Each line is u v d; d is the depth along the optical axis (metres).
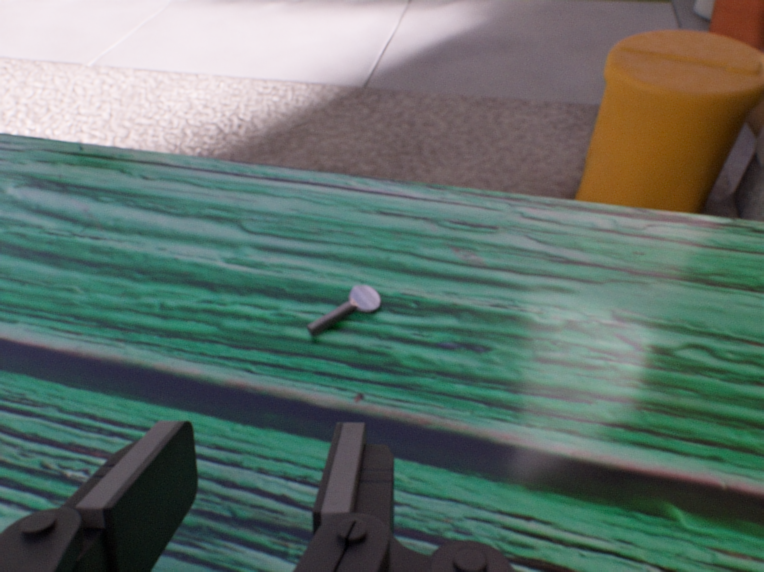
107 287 0.280
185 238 0.304
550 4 2.616
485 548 0.086
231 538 0.192
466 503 0.197
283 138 1.896
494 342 0.246
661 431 0.213
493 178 1.688
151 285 0.280
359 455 0.116
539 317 0.255
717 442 0.209
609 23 2.437
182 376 0.240
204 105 2.079
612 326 0.250
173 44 2.474
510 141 1.825
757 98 1.222
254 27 2.573
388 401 0.227
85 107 2.102
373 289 0.266
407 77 2.168
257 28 2.564
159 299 0.273
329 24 2.564
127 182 0.343
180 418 0.226
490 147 1.806
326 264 0.285
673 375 0.230
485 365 0.238
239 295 0.272
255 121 1.983
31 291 0.280
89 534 0.099
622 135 1.359
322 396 0.230
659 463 0.205
